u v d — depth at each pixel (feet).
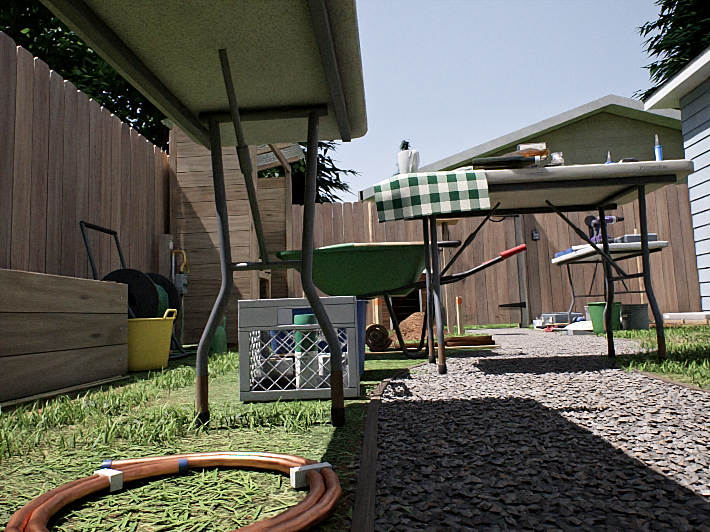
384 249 8.808
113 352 7.663
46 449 3.253
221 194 3.809
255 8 2.638
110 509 2.139
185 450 3.084
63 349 6.487
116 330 7.777
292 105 3.851
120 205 12.987
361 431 3.352
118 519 2.025
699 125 21.779
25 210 9.511
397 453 2.868
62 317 6.496
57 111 10.602
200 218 15.381
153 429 3.319
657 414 3.621
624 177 6.372
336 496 2.001
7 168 9.107
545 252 22.864
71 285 6.713
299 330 4.786
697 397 4.100
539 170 6.307
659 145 6.376
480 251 22.721
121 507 2.110
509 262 22.589
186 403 4.814
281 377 4.889
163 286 11.556
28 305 5.888
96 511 2.123
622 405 4.002
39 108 10.048
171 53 3.044
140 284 10.487
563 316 19.681
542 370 6.338
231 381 6.552
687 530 1.732
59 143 10.619
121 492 2.355
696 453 2.598
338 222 23.612
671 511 1.912
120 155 13.104
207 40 2.919
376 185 6.392
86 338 6.993
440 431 3.327
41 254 9.908
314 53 3.109
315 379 4.805
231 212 15.338
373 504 2.019
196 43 2.946
